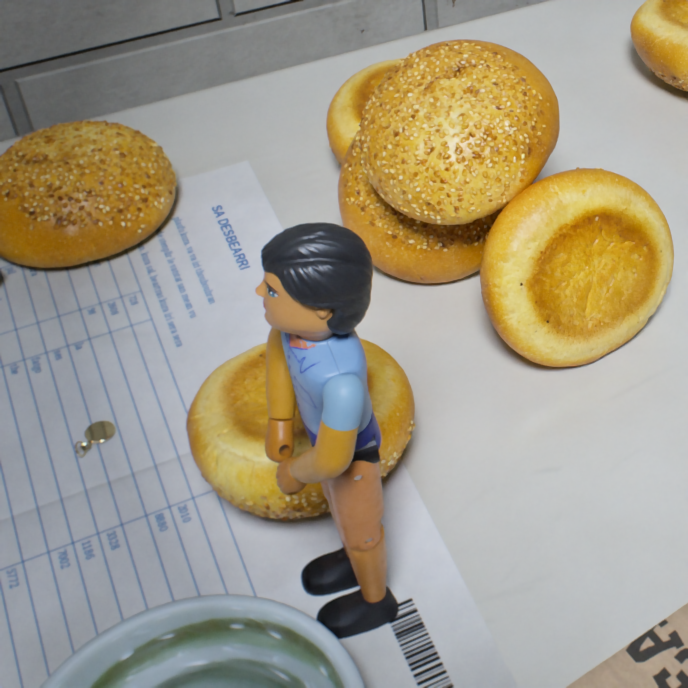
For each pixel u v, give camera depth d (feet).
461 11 2.532
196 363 1.586
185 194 1.821
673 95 2.041
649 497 1.462
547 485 1.470
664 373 1.603
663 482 1.478
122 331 1.622
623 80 2.067
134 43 2.241
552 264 1.523
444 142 1.493
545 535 1.420
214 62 2.337
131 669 1.233
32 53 2.163
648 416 1.550
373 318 1.658
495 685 1.281
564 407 1.557
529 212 1.507
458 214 1.522
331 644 1.224
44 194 1.650
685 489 1.472
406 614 1.337
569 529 1.427
